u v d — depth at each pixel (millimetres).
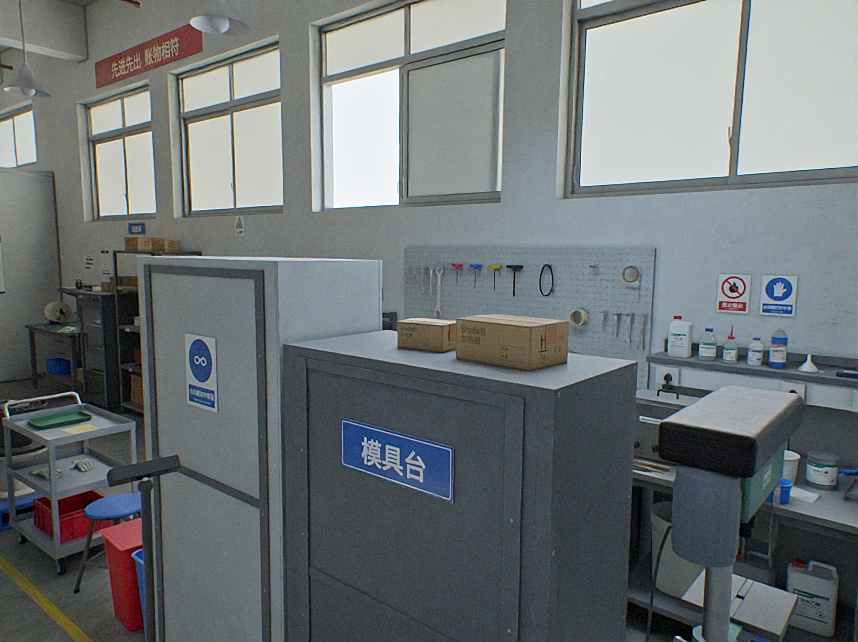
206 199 6532
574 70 3719
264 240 5677
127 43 6966
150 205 7245
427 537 1550
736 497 1116
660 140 3485
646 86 3509
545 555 1331
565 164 3805
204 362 2156
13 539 3929
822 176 2980
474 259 4148
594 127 3725
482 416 1407
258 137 5809
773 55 3077
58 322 8162
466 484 1454
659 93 3467
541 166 3793
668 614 2870
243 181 6025
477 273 4138
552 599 1353
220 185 6342
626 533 1662
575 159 3809
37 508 3760
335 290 2033
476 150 4246
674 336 3183
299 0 5076
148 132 7117
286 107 5305
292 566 1931
